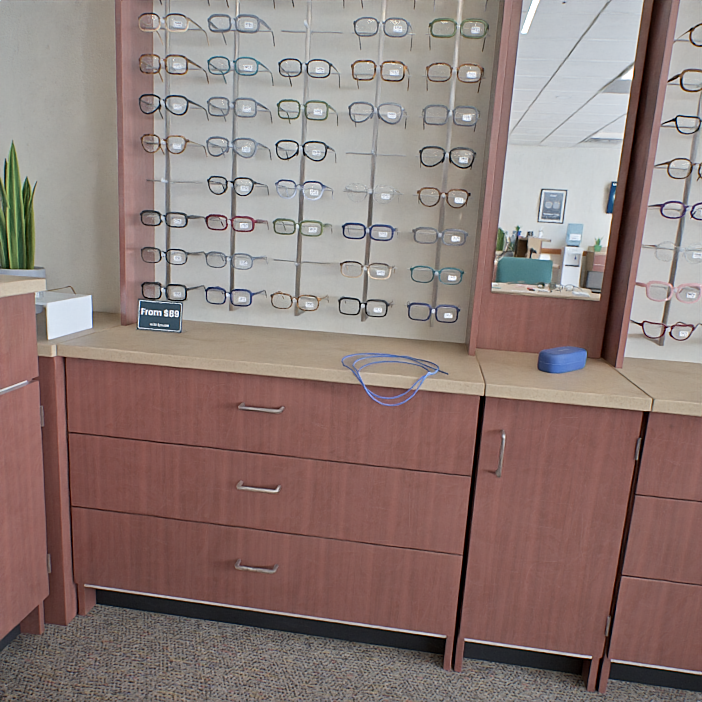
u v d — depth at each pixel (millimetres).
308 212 1763
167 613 1659
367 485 1424
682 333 1534
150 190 1789
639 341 1708
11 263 1776
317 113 1550
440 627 1472
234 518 1490
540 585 1415
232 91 1725
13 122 1865
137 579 1563
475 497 1394
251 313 1847
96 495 1530
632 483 1360
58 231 1915
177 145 1616
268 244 1798
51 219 1910
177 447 1473
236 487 1472
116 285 1924
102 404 1477
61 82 1820
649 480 1331
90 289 1939
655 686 1502
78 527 1556
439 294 1758
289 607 1518
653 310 1686
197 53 1717
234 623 1636
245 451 1457
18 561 1403
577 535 1378
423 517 1421
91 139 1842
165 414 1460
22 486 1394
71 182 1877
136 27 1629
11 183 1713
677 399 1275
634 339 1708
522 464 1363
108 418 1483
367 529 1447
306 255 1789
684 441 1304
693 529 1339
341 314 1809
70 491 1550
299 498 1455
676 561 1359
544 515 1380
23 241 1778
